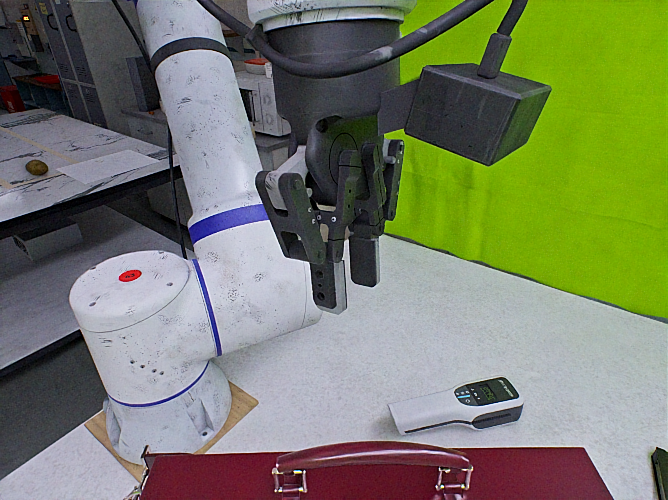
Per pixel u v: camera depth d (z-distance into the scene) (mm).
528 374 820
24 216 1681
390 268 1141
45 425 1820
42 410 1886
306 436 722
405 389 798
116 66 3323
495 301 1009
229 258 651
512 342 893
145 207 3632
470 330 927
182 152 698
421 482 365
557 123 909
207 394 704
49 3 3183
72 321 2025
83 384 2000
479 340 901
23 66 5094
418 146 1123
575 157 905
